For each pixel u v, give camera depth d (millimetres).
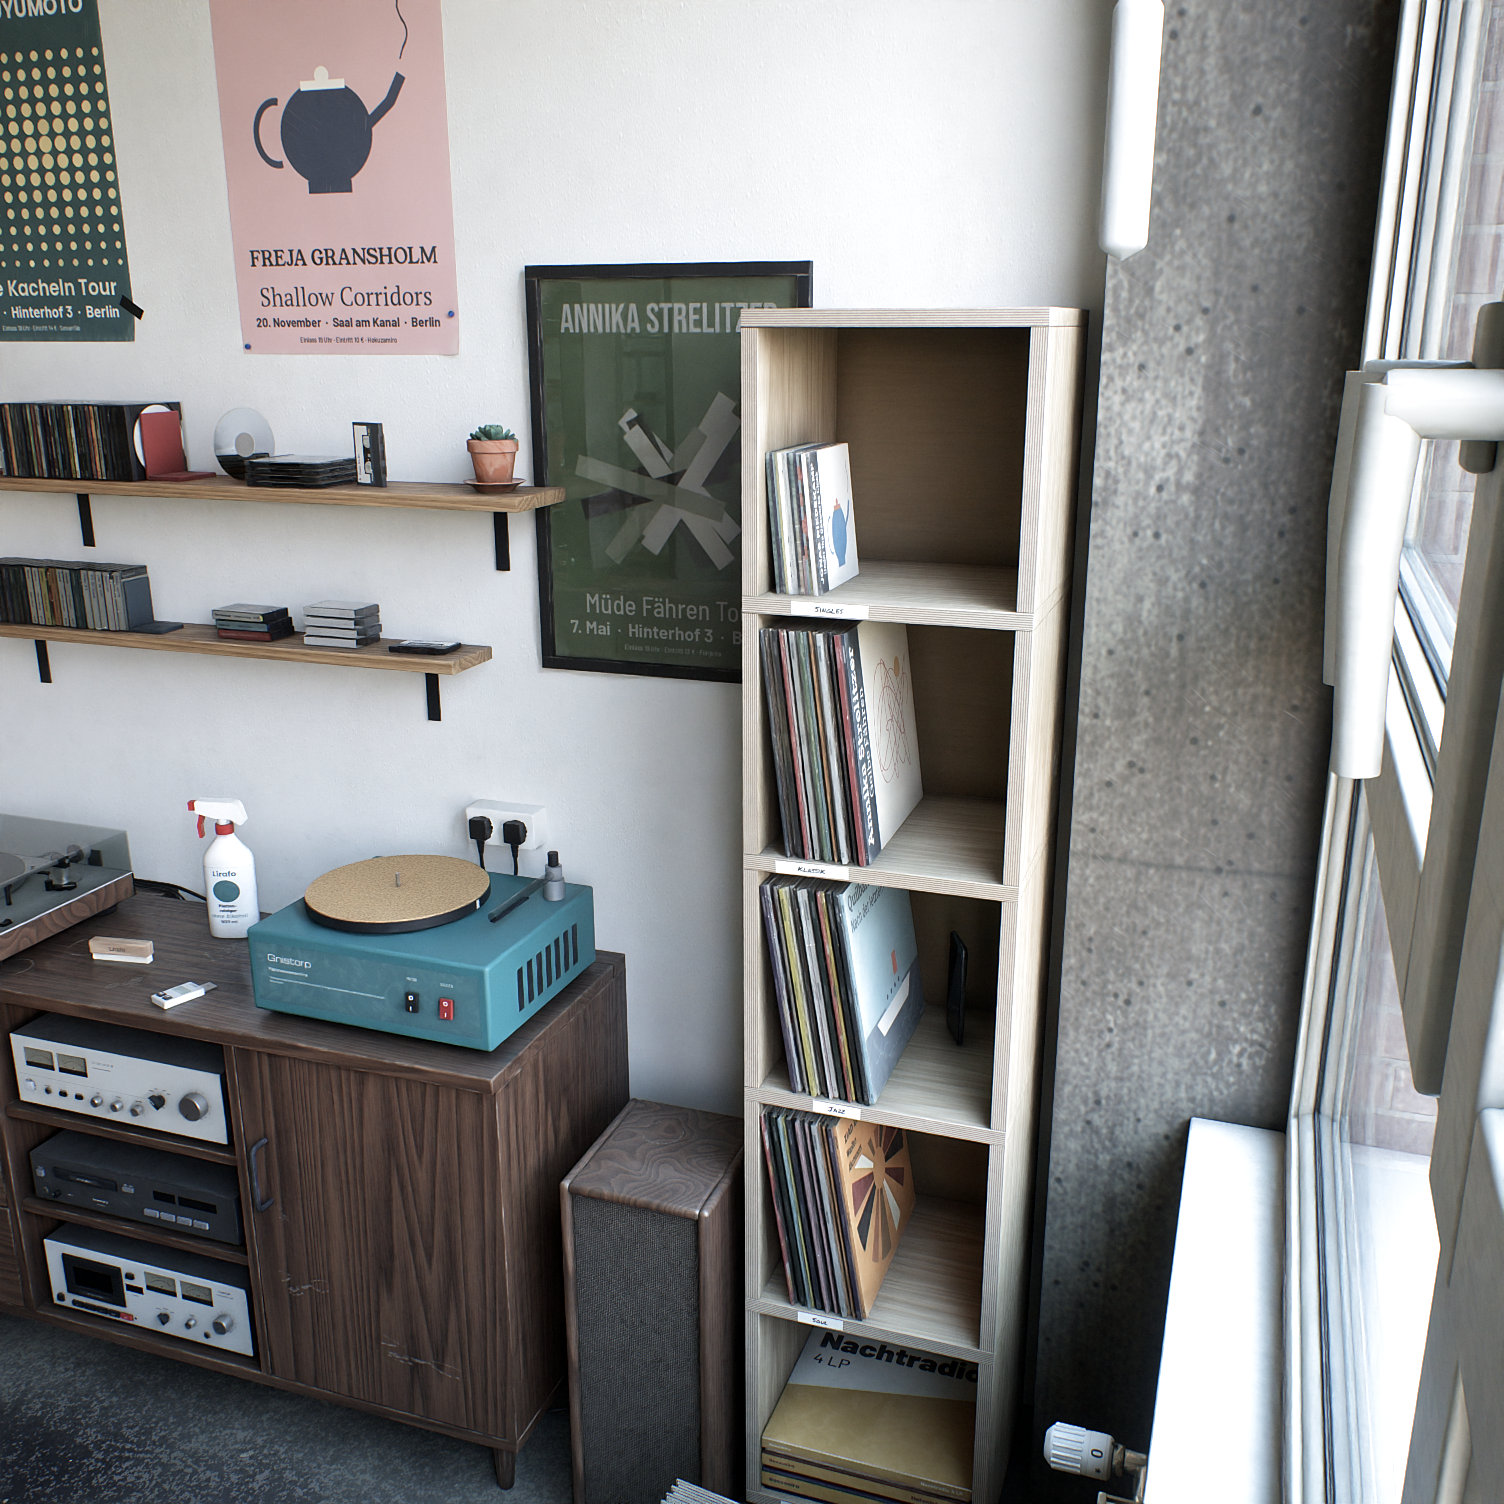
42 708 2834
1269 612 1879
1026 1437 2515
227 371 2484
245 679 2649
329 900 2295
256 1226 2363
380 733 2581
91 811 2864
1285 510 1839
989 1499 2183
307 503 2304
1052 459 1791
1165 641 1933
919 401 2095
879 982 2102
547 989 2307
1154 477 1881
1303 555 1846
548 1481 2422
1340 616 491
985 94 1964
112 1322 2581
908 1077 2117
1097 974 2092
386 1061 2163
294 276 2390
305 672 2600
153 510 2616
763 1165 2147
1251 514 1854
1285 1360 1648
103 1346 2746
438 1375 2317
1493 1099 480
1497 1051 476
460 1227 2215
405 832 2622
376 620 2463
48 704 2826
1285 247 1759
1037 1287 2439
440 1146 2185
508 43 2165
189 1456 2478
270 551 2555
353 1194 2272
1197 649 1922
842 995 2008
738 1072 2522
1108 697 1979
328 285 2374
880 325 1735
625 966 2534
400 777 2593
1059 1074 2155
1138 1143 2143
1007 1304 2167
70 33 2408
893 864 1950
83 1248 2551
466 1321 2264
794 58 2034
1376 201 1714
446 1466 2455
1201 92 1744
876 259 2071
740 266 2120
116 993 2382
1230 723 1934
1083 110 1929
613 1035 2512
